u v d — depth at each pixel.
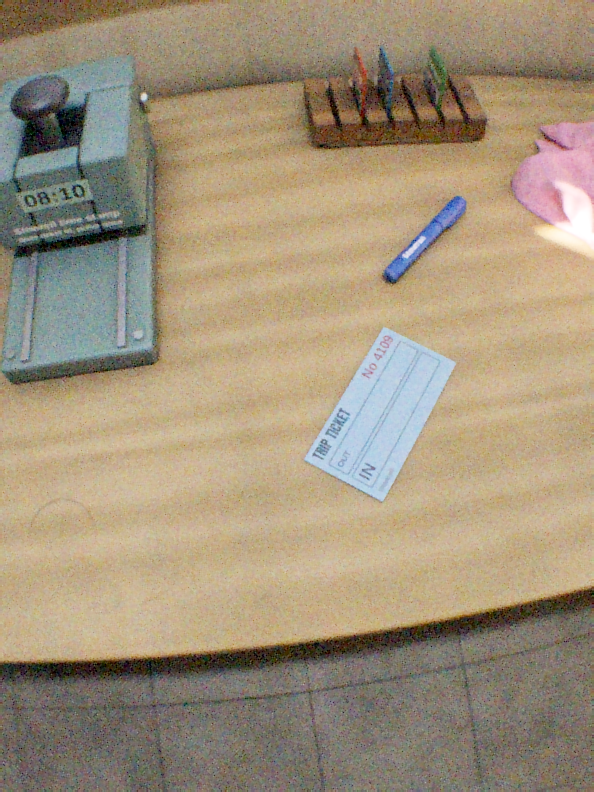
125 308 0.590
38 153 0.552
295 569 0.524
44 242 0.631
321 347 0.609
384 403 0.582
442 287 0.636
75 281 0.609
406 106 0.696
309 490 0.552
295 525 0.540
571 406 0.582
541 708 1.138
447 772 1.093
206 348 0.609
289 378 0.596
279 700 1.162
